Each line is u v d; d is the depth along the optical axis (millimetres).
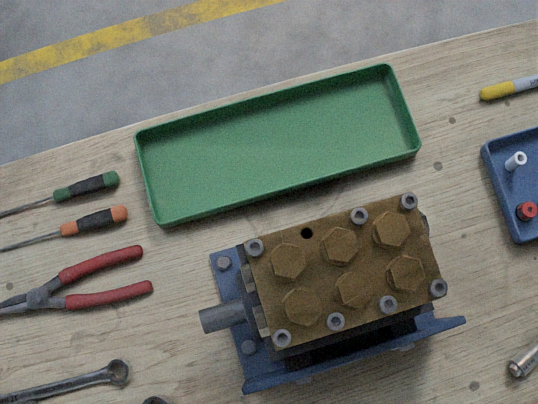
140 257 638
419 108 676
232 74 1651
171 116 672
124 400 605
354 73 663
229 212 649
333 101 674
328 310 432
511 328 623
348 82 678
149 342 618
